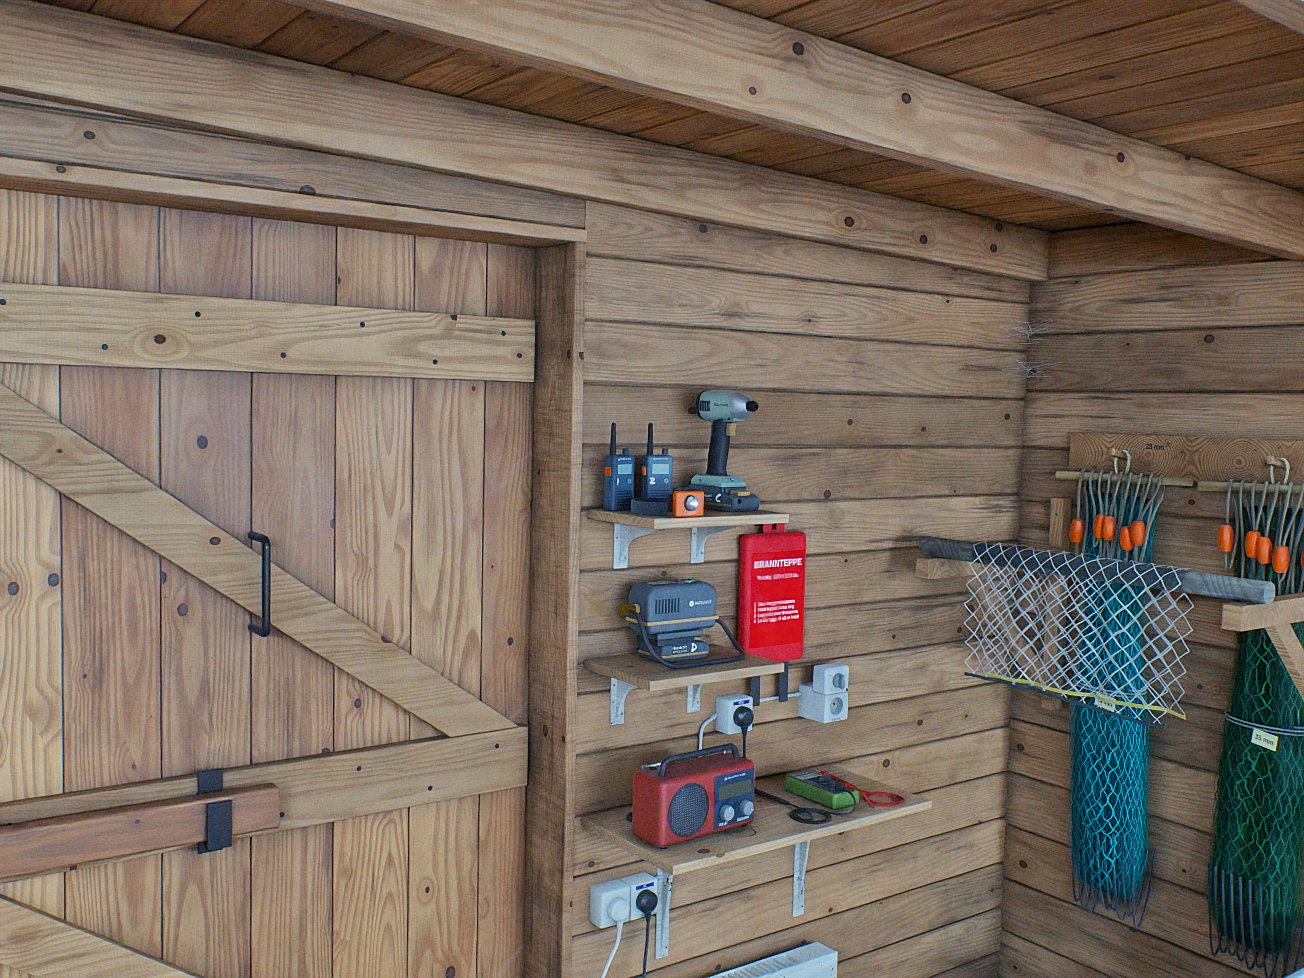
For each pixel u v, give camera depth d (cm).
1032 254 296.7
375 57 185.0
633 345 235.1
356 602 220.6
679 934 252.4
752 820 232.4
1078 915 297.0
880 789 257.1
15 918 188.5
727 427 235.6
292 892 217.3
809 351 262.3
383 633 224.1
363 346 214.8
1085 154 200.1
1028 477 306.3
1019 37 160.8
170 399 199.1
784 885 269.2
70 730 193.7
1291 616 219.9
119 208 192.5
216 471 204.2
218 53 181.2
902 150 175.2
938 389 287.4
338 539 217.7
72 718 193.7
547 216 221.9
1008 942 314.3
